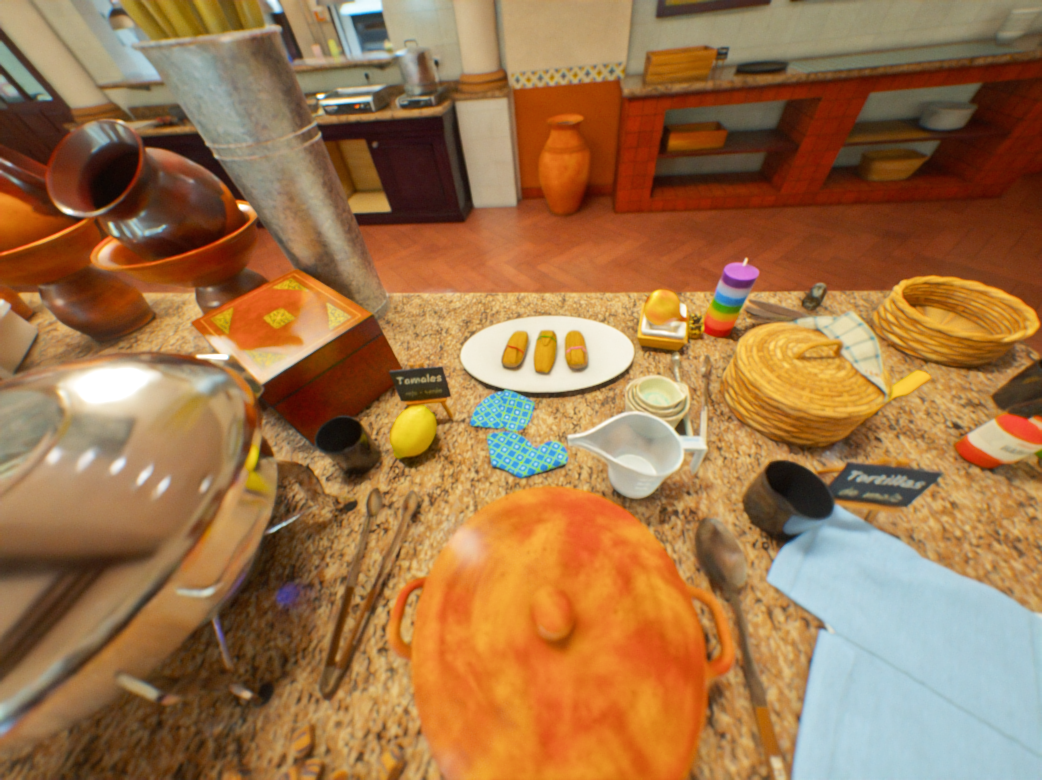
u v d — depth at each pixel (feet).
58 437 0.969
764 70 8.093
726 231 9.439
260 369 1.808
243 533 1.215
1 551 0.799
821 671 1.248
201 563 1.078
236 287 2.585
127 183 2.308
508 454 1.967
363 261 2.629
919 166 10.144
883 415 1.952
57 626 0.780
